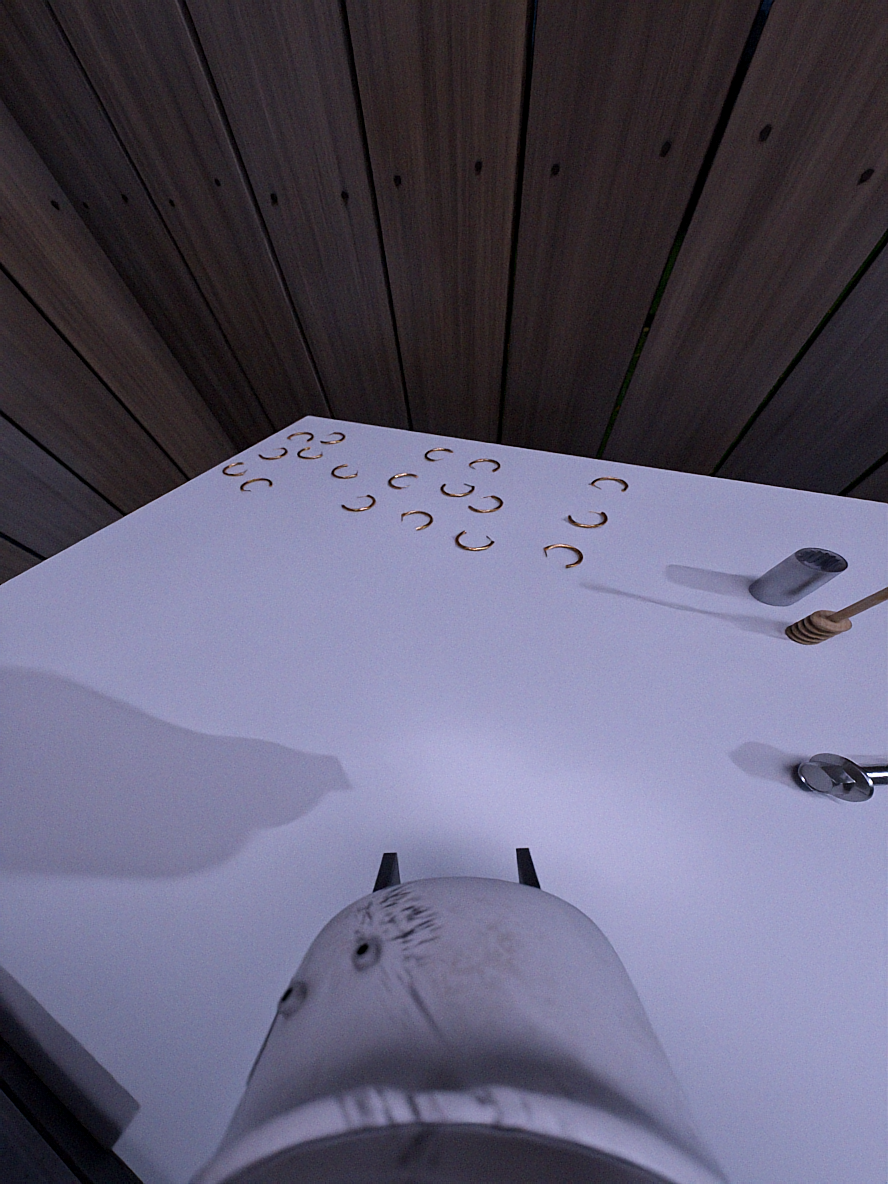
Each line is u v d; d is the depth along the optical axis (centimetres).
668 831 18.7
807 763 18.9
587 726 22.3
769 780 19.9
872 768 18.6
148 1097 14.2
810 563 25.4
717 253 33.5
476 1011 6.3
